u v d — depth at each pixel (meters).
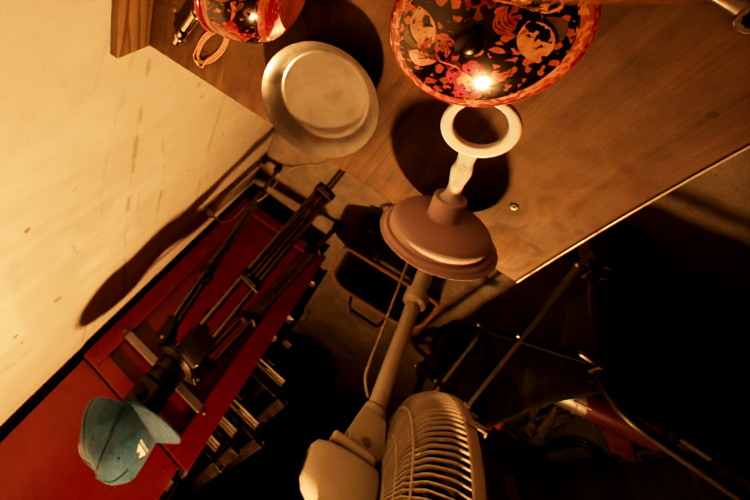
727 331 1.109
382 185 0.500
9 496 1.009
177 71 0.816
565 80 0.341
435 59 0.308
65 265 0.891
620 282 1.001
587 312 0.989
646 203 0.348
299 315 1.540
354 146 0.462
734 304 1.074
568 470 1.305
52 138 0.624
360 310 1.942
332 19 0.444
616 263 1.034
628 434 1.056
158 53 0.727
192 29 0.563
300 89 0.498
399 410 0.737
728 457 0.766
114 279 1.188
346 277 1.620
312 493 0.651
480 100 0.309
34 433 1.101
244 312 1.310
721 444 0.782
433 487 2.221
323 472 0.655
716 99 0.298
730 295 1.069
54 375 1.235
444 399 0.664
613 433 1.113
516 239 0.427
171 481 1.108
